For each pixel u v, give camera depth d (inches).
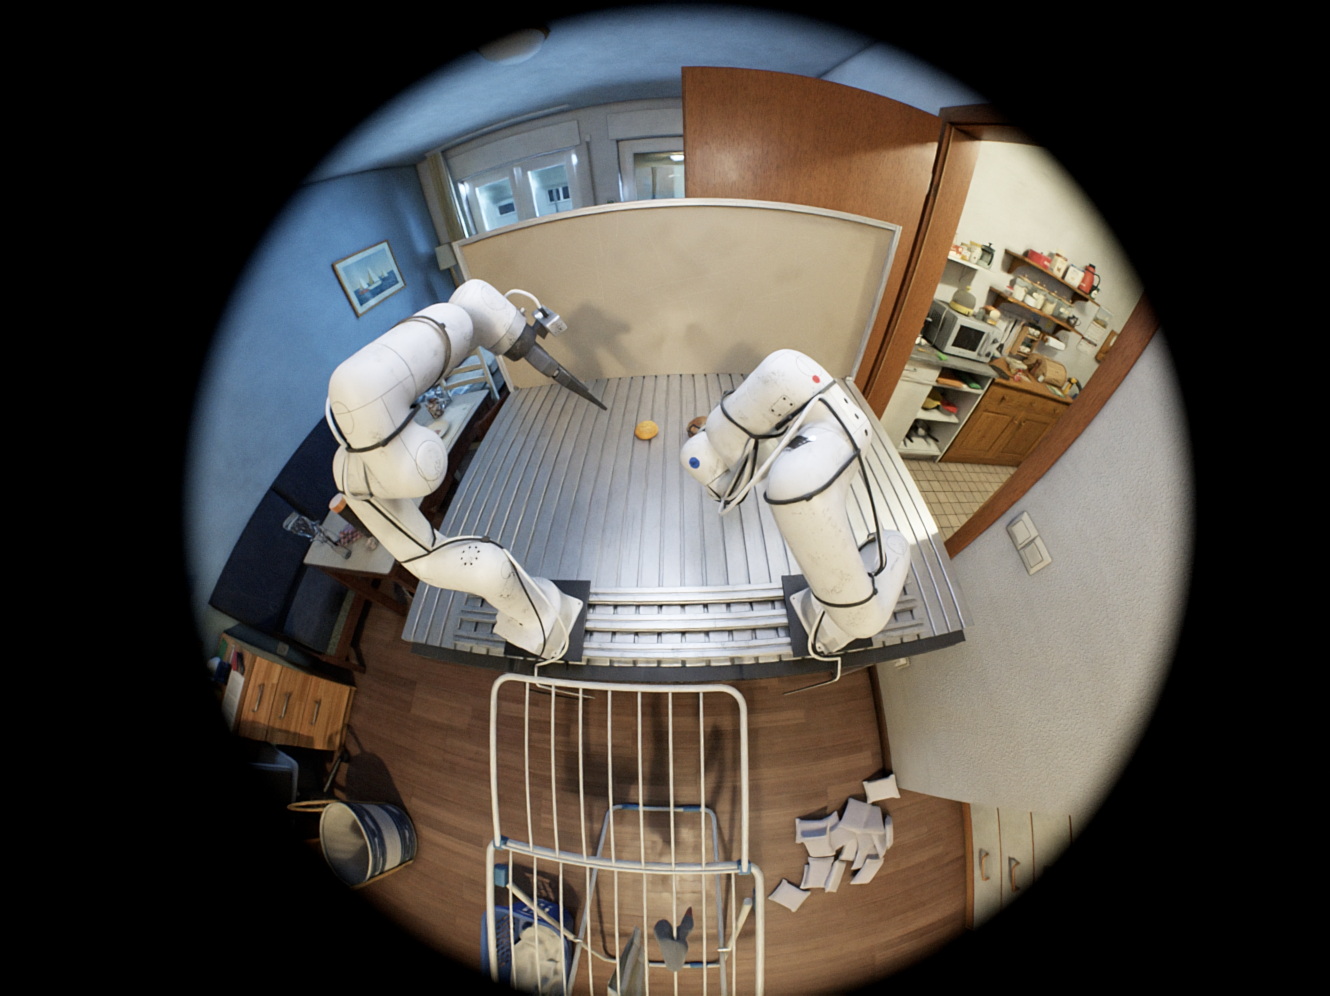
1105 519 13.58
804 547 11.97
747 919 27.36
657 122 62.30
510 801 39.10
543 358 16.48
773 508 12.18
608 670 23.16
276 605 37.48
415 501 42.62
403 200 59.48
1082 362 60.33
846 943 21.71
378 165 40.78
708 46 25.65
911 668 40.54
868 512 31.40
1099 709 11.06
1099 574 13.89
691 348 43.77
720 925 20.47
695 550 29.35
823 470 10.75
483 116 41.73
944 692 32.25
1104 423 13.03
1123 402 10.89
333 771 31.85
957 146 17.64
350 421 7.30
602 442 38.42
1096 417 13.73
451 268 90.65
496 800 15.76
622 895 30.40
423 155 51.57
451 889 25.95
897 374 49.67
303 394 47.27
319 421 52.82
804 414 11.89
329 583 45.41
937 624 23.75
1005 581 25.05
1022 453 79.02
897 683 43.56
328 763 34.54
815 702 50.23
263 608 33.85
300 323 41.02
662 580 27.70
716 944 24.49
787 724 48.31
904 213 27.46
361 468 9.20
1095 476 14.47
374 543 36.93
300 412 47.24
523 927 24.01
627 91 47.73
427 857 28.90
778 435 15.29
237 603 27.51
